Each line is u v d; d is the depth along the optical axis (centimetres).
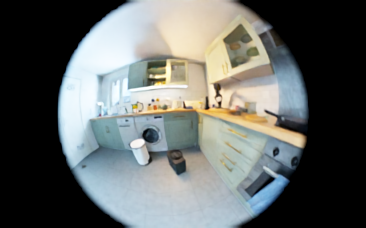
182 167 74.7
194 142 138.0
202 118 107.4
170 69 127.4
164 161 100.7
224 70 70.4
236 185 27.9
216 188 44.1
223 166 54.0
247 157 29.4
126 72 125.6
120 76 126.3
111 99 133.2
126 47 57.2
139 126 110.7
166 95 163.9
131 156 98.0
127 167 68.5
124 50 61.7
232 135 47.7
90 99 66.9
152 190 43.6
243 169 29.2
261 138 21.9
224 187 41.9
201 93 182.9
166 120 117.5
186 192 45.4
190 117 126.3
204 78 178.2
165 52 108.2
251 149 27.5
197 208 23.4
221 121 62.7
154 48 88.1
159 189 47.1
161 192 43.3
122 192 24.1
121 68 114.2
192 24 40.0
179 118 122.0
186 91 173.1
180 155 83.7
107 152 81.2
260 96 46.8
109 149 93.7
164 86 135.9
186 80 138.9
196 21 33.7
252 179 15.8
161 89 158.5
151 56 112.3
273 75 21.8
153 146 122.9
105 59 51.1
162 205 26.2
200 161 98.5
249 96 63.8
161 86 134.5
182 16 25.9
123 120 97.1
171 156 79.0
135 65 106.2
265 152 15.2
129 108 146.2
